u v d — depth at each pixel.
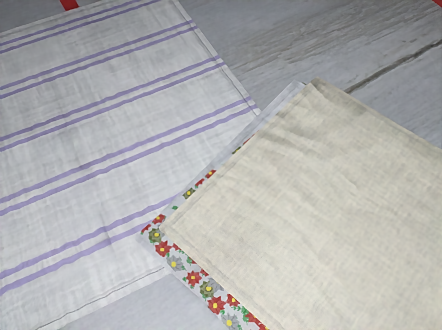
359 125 0.413
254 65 0.466
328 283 0.330
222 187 0.376
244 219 0.359
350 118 0.418
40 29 0.501
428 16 0.507
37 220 0.366
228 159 0.394
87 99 0.440
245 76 0.457
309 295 0.325
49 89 0.449
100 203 0.374
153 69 0.463
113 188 0.382
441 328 0.311
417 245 0.346
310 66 0.464
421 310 0.318
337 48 0.479
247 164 0.389
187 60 0.470
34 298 0.330
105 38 0.491
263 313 0.318
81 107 0.435
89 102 0.438
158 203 0.373
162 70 0.462
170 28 0.499
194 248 0.346
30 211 0.371
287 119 0.418
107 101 0.439
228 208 0.365
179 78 0.455
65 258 0.347
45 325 0.319
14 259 0.347
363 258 0.340
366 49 0.477
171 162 0.396
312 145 0.401
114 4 0.525
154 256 0.345
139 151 0.404
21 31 0.500
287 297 0.324
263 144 0.401
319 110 0.424
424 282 0.329
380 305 0.320
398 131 0.411
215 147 0.405
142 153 0.403
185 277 0.334
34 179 0.388
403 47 0.478
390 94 0.440
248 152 0.396
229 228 0.355
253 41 0.487
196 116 0.426
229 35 0.493
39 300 0.329
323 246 0.346
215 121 0.422
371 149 0.398
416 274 0.333
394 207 0.365
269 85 0.449
